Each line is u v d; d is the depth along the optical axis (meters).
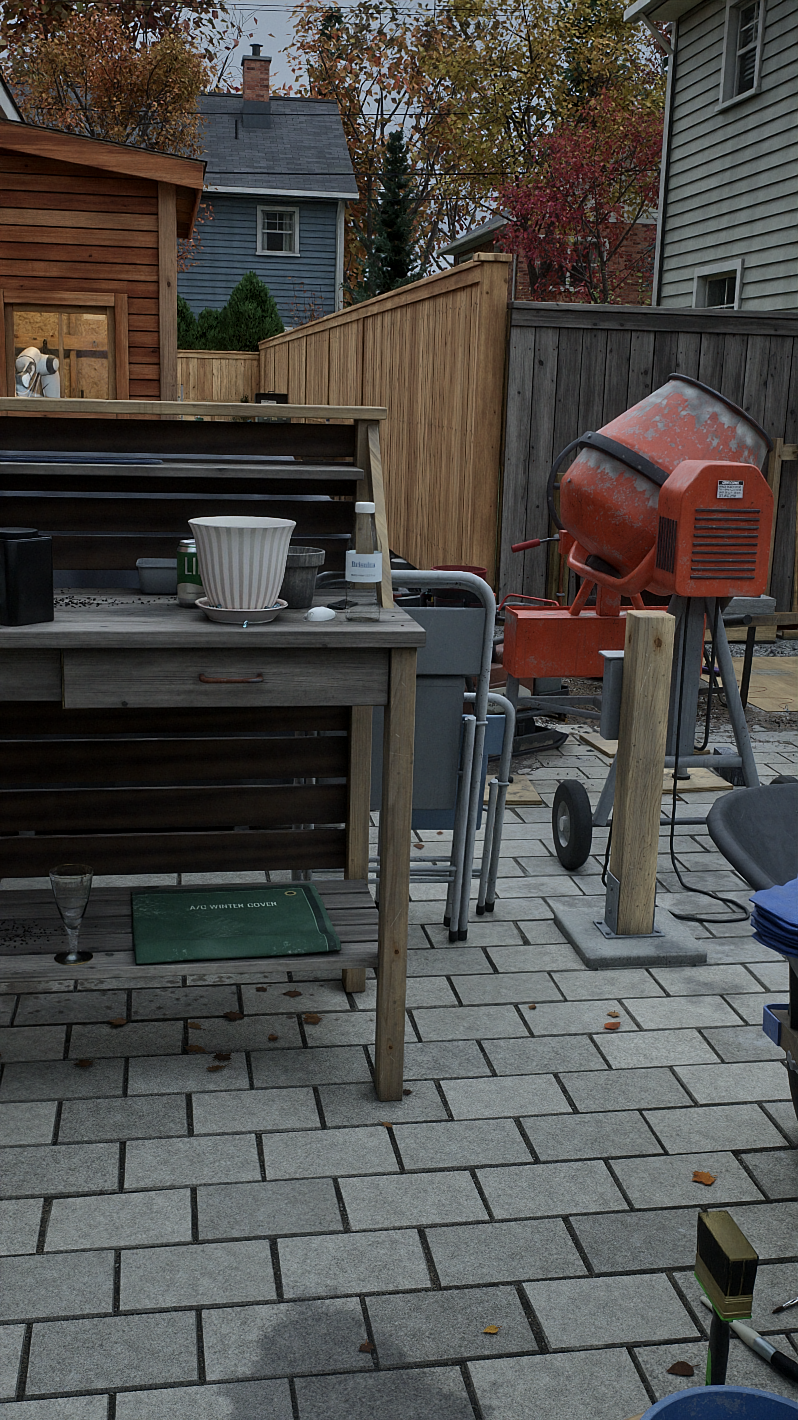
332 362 14.604
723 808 2.185
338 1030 2.921
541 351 7.658
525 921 3.559
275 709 2.963
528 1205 2.309
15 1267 2.110
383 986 2.574
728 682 3.925
